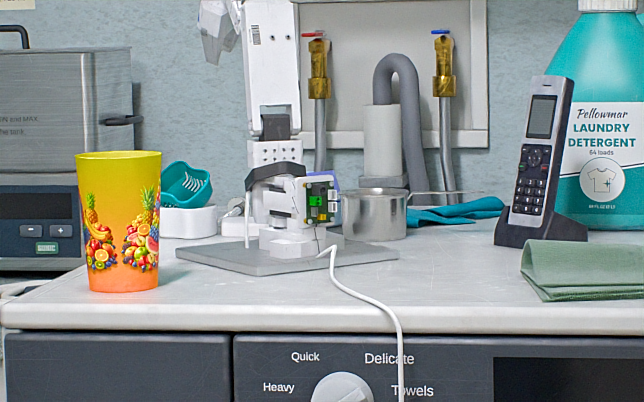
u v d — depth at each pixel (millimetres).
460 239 1757
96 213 1448
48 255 2030
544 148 1678
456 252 1661
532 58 2137
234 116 2215
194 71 2217
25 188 2024
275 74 1650
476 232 1811
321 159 2145
